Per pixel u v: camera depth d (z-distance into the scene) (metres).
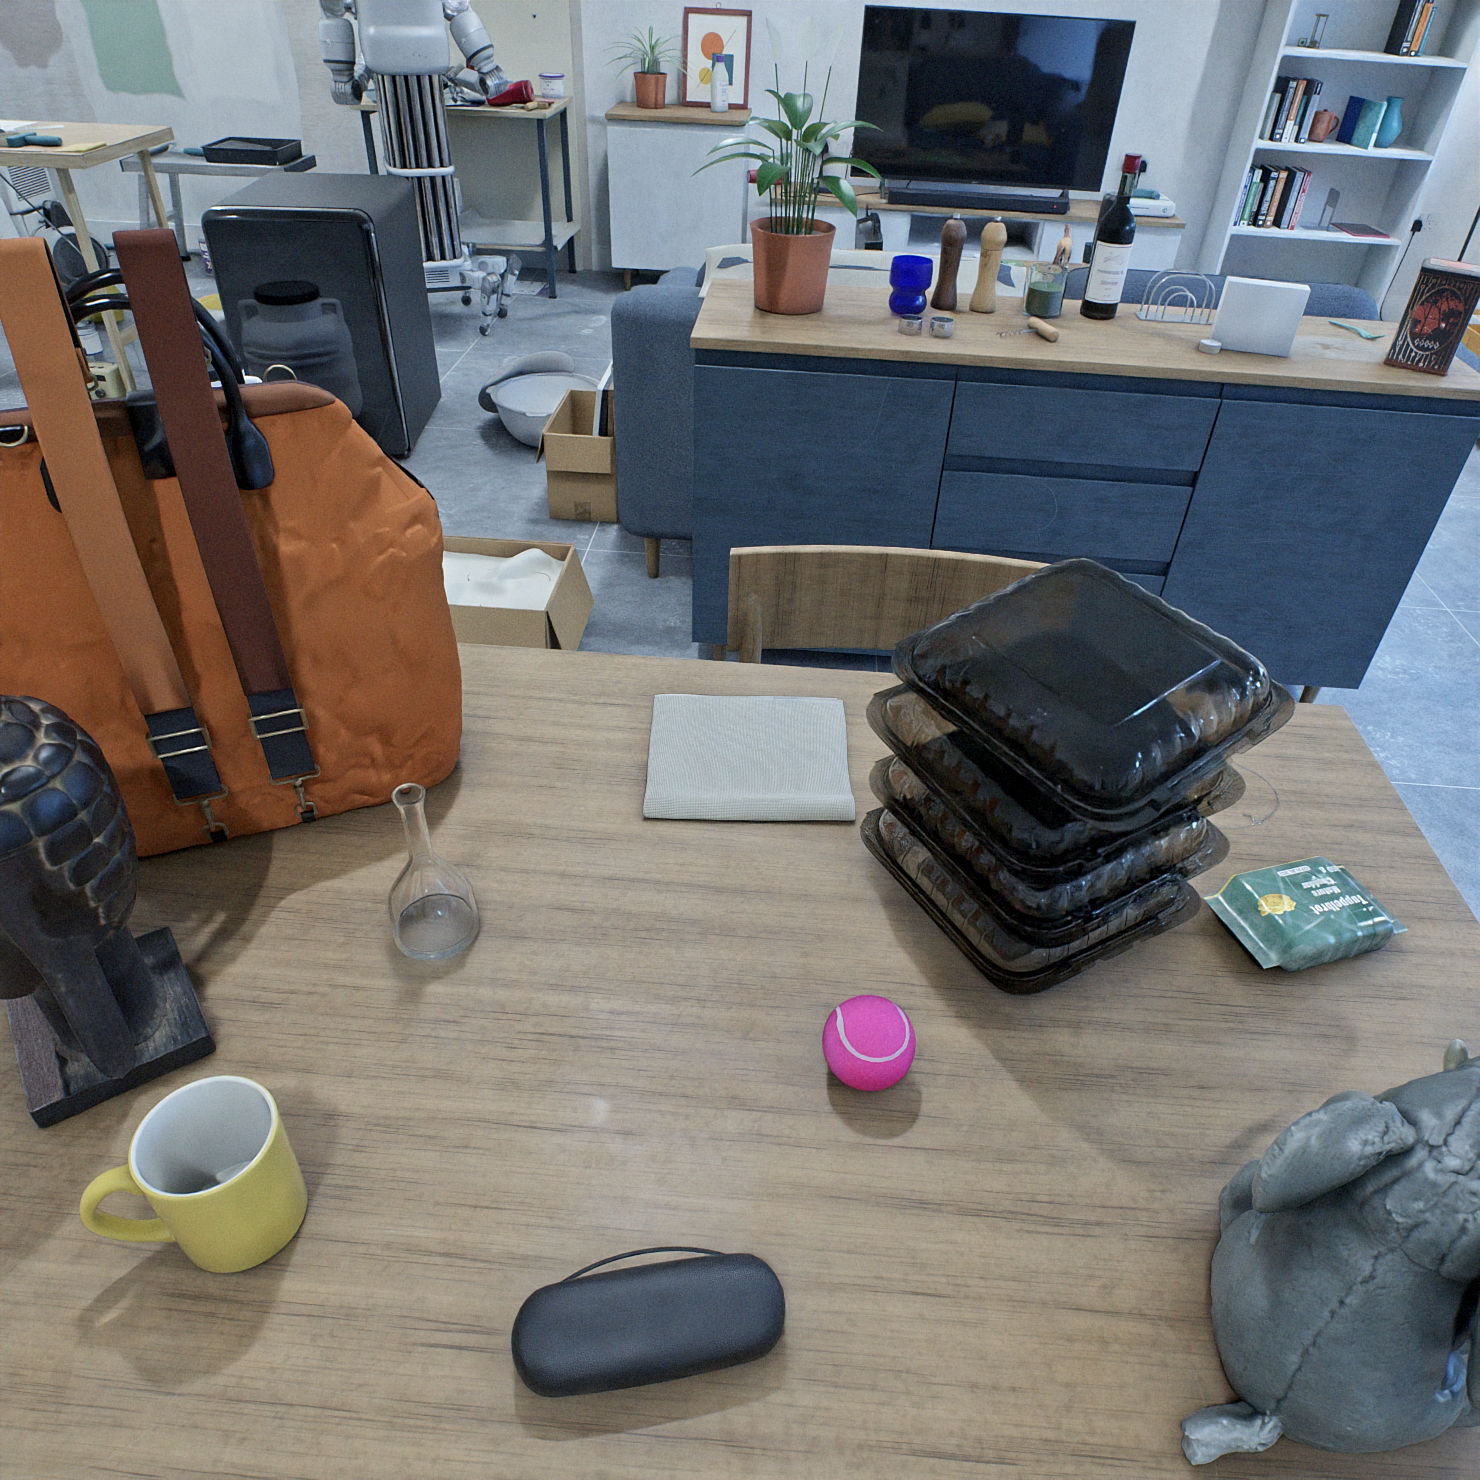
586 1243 0.669
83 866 0.637
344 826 0.961
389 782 0.967
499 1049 0.780
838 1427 0.591
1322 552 2.142
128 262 0.671
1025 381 1.989
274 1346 0.612
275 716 0.857
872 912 0.903
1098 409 1.995
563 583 2.320
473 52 3.949
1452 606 2.907
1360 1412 0.540
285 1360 0.606
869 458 2.087
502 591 2.335
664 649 2.576
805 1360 0.619
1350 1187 0.553
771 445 2.084
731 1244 0.672
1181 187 4.873
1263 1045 0.809
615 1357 0.584
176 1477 0.558
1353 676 2.318
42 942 0.647
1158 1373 0.620
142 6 4.691
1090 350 1.991
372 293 3.043
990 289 2.133
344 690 0.890
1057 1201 0.703
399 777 0.970
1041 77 4.411
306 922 0.869
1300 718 1.155
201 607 0.805
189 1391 0.591
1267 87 4.349
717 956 0.858
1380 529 2.103
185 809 0.895
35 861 0.614
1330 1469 0.582
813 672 1.187
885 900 0.915
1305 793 1.053
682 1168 0.712
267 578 0.817
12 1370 0.595
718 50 4.627
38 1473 0.556
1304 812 1.029
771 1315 0.606
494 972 0.836
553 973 0.838
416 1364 0.608
